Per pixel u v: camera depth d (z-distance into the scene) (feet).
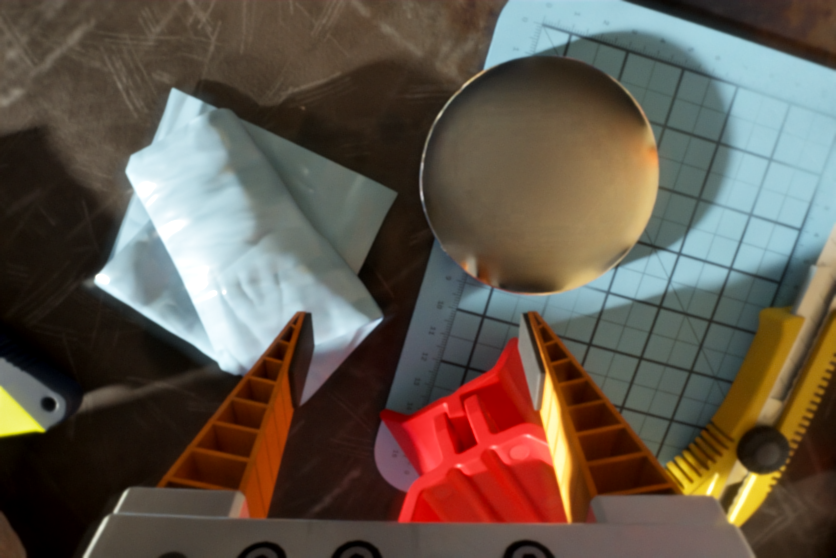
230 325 0.780
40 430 0.835
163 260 0.814
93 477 0.930
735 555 0.287
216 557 0.296
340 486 0.925
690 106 0.795
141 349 0.887
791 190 0.814
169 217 0.777
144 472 0.927
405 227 0.846
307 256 0.762
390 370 0.887
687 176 0.813
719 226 0.825
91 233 0.855
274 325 0.775
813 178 0.810
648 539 0.298
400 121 0.818
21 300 0.876
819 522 0.926
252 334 0.781
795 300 0.806
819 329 0.800
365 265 0.857
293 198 0.788
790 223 0.823
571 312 0.852
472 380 0.874
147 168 0.778
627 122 0.768
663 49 0.781
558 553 0.293
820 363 0.799
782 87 0.787
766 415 0.826
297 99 0.815
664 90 0.792
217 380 0.895
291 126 0.822
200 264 0.775
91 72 0.812
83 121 0.825
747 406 0.816
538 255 0.803
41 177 0.841
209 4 0.792
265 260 0.757
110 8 0.795
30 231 0.856
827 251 0.788
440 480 0.658
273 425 0.483
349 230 0.830
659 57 0.784
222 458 0.432
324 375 0.841
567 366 0.537
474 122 0.771
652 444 0.890
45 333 0.885
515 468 0.666
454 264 0.842
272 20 0.795
